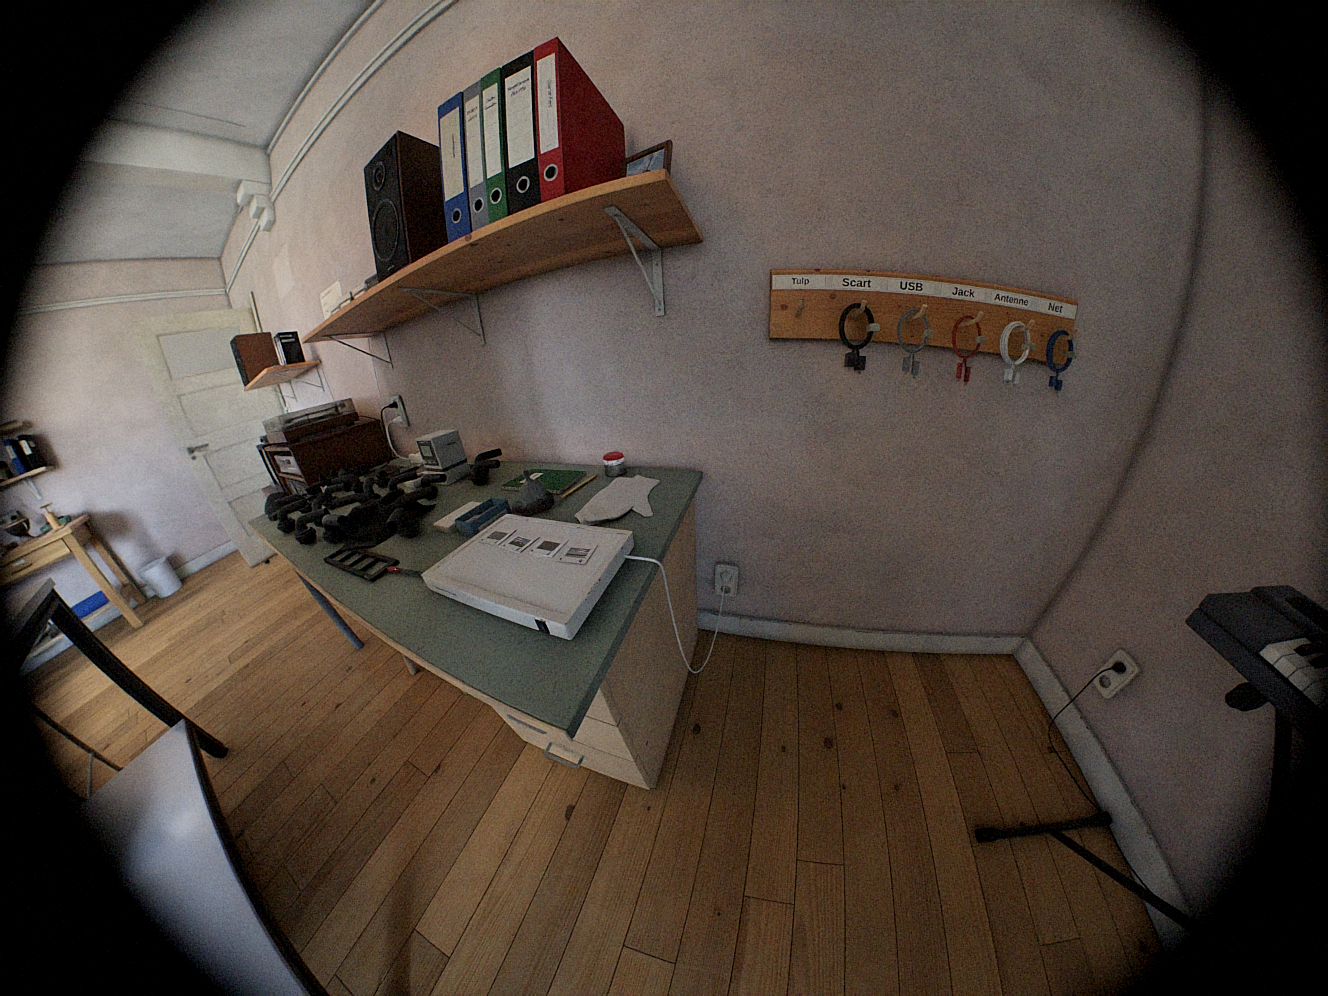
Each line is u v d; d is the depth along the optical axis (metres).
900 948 0.255
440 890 0.360
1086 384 0.463
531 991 0.224
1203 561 0.268
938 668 0.866
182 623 0.807
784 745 0.732
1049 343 0.434
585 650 0.324
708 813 0.591
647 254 0.646
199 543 1.291
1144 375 0.387
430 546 0.525
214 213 0.751
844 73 0.352
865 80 0.349
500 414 0.979
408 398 1.081
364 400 1.187
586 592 0.368
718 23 0.346
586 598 0.364
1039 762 0.488
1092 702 0.471
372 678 0.862
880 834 0.475
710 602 1.107
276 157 0.656
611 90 0.465
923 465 0.689
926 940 0.252
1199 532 0.285
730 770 0.683
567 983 0.248
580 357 0.812
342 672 0.855
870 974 0.228
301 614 1.092
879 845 0.454
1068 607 0.644
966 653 0.887
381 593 0.393
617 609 0.384
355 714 0.718
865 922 0.318
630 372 0.796
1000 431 0.590
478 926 0.314
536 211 0.402
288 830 0.342
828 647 1.033
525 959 0.276
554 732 0.244
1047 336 0.451
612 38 0.395
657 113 0.480
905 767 0.608
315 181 0.698
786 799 0.597
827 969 0.254
